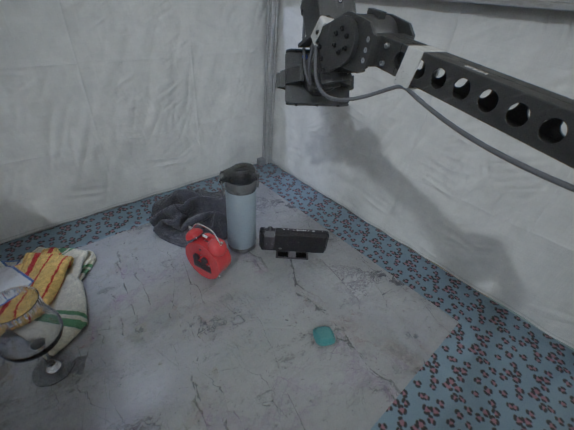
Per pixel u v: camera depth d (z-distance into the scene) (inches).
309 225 40.08
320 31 15.99
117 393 22.53
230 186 30.08
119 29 31.78
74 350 24.87
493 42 25.04
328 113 40.47
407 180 34.93
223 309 28.92
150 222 37.06
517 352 27.38
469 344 27.71
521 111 10.36
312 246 34.08
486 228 30.14
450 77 11.11
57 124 32.14
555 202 25.46
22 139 30.94
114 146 36.90
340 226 40.40
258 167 52.00
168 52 35.79
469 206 30.84
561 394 24.65
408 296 31.65
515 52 24.18
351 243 37.81
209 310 28.73
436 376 25.15
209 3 36.12
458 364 26.11
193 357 25.05
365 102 35.85
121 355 24.79
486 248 30.79
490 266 31.10
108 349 25.12
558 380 25.56
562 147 8.60
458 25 26.39
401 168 35.16
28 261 29.32
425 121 31.22
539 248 27.47
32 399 21.85
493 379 25.26
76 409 21.54
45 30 28.20
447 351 27.01
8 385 22.48
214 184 46.71
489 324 29.58
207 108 42.35
